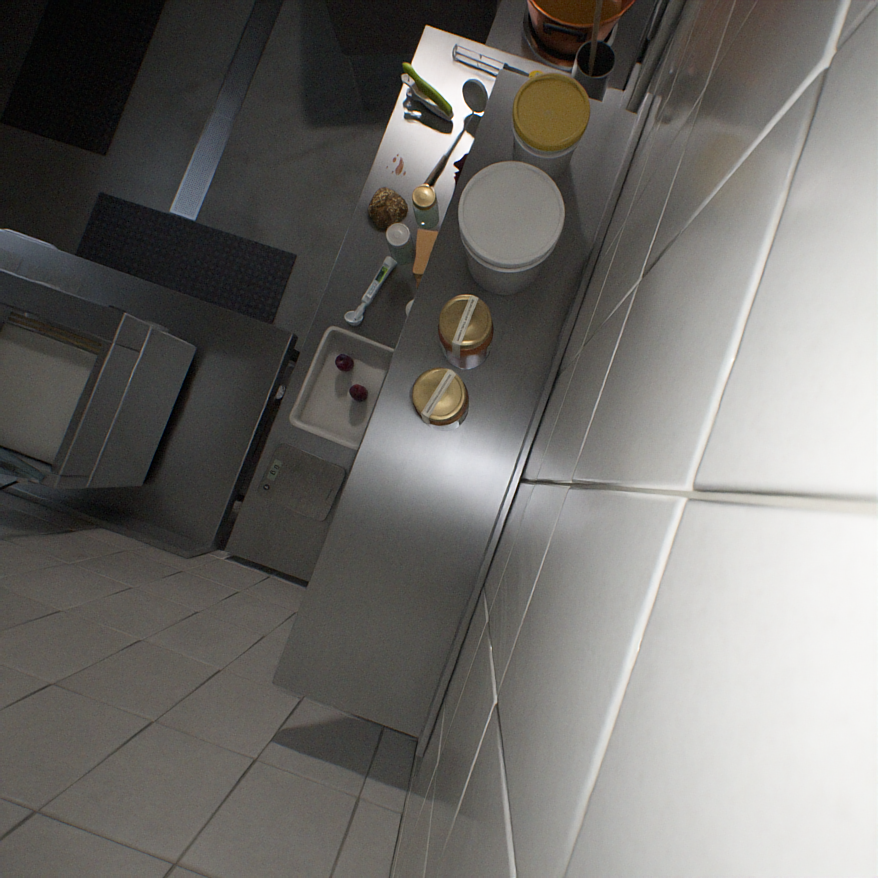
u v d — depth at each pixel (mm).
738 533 97
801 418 91
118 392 1005
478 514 600
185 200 2137
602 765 120
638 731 108
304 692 587
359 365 1216
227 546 1193
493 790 210
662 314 211
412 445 606
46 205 2139
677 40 562
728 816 74
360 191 2141
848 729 60
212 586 1004
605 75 1109
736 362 125
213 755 547
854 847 54
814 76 142
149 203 2138
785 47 174
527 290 618
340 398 1211
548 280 619
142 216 2129
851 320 86
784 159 140
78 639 670
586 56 1153
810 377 92
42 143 2156
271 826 482
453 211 625
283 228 2131
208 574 1060
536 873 136
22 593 734
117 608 787
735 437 112
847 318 88
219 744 569
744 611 87
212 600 940
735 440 112
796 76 153
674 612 111
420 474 604
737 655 85
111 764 488
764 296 122
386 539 599
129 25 2185
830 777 60
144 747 524
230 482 1202
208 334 1226
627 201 489
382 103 2166
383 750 665
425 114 1261
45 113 2160
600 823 111
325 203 2137
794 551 80
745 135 184
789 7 185
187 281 2111
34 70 2172
